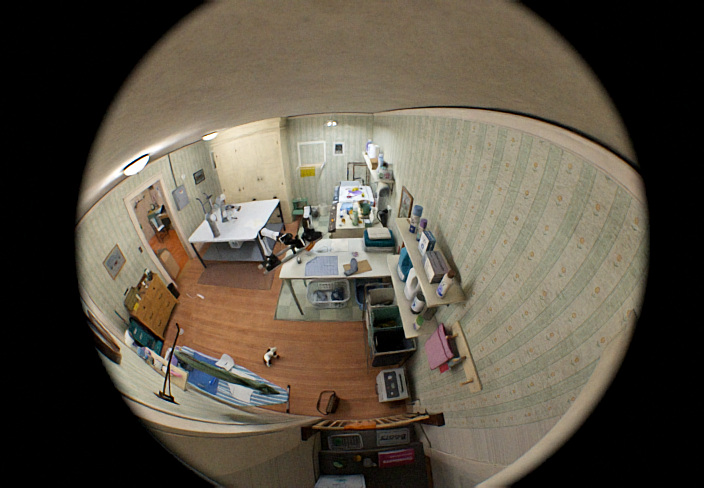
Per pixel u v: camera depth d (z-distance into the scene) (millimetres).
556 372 189
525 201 427
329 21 98
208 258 2711
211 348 1619
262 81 322
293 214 4054
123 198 846
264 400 799
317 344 2011
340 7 68
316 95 766
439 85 387
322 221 4242
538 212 374
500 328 518
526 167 394
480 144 612
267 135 2824
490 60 125
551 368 216
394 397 1162
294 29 104
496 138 504
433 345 939
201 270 2725
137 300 1025
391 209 2323
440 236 1088
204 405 375
